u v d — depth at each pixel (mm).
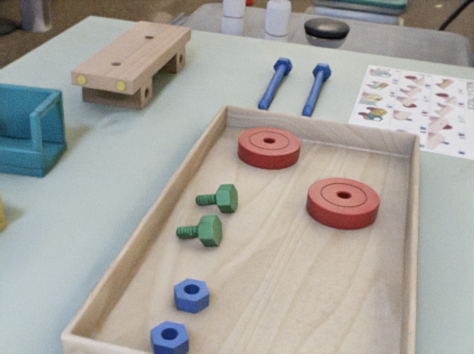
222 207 536
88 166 609
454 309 465
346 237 525
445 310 463
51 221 529
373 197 551
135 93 715
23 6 3159
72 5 3640
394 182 608
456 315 459
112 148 643
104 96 726
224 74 834
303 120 662
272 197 572
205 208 550
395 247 518
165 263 482
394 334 431
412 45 1343
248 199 567
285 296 458
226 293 457
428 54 1293
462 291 483
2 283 459
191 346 411
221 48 920
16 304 442
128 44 779
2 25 3177
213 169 609
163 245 501
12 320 428
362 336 428
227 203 532
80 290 458
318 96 790
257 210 552
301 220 543
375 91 813
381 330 434
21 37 3127
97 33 944
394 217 556
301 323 435
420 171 640
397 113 758
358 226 534
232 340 418
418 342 433
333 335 427
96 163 615
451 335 441
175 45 800
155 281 464
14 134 630
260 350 412
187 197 563
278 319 437
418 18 3838
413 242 481
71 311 439
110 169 607
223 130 680
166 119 708
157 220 510
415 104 785
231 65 864
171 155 638
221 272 477
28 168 584
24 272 471
